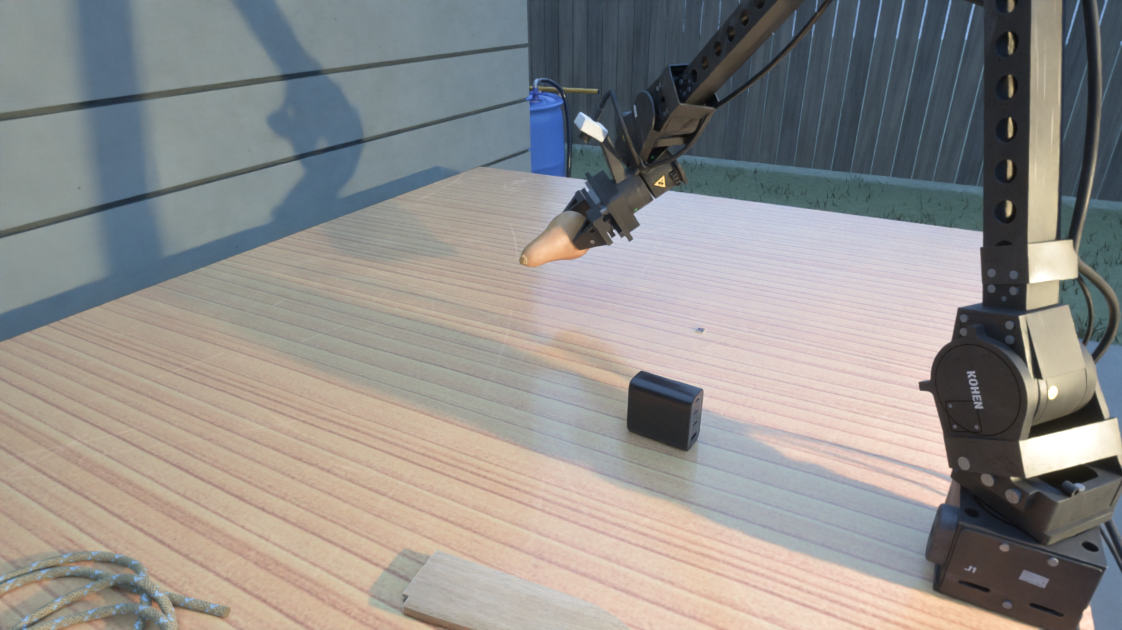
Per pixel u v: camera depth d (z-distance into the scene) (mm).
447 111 1907
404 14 1681
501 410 714
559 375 778
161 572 517
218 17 1262
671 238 1203
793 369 784
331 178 1588
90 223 1142
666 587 499
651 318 910
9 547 541
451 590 487
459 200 1440
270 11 1355
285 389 757
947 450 491
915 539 539
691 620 472
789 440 660
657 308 939
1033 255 436
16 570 509
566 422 693
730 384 756
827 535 544
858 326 881
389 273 1069
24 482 615
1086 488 439
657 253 1135
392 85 1698
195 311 949
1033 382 429
